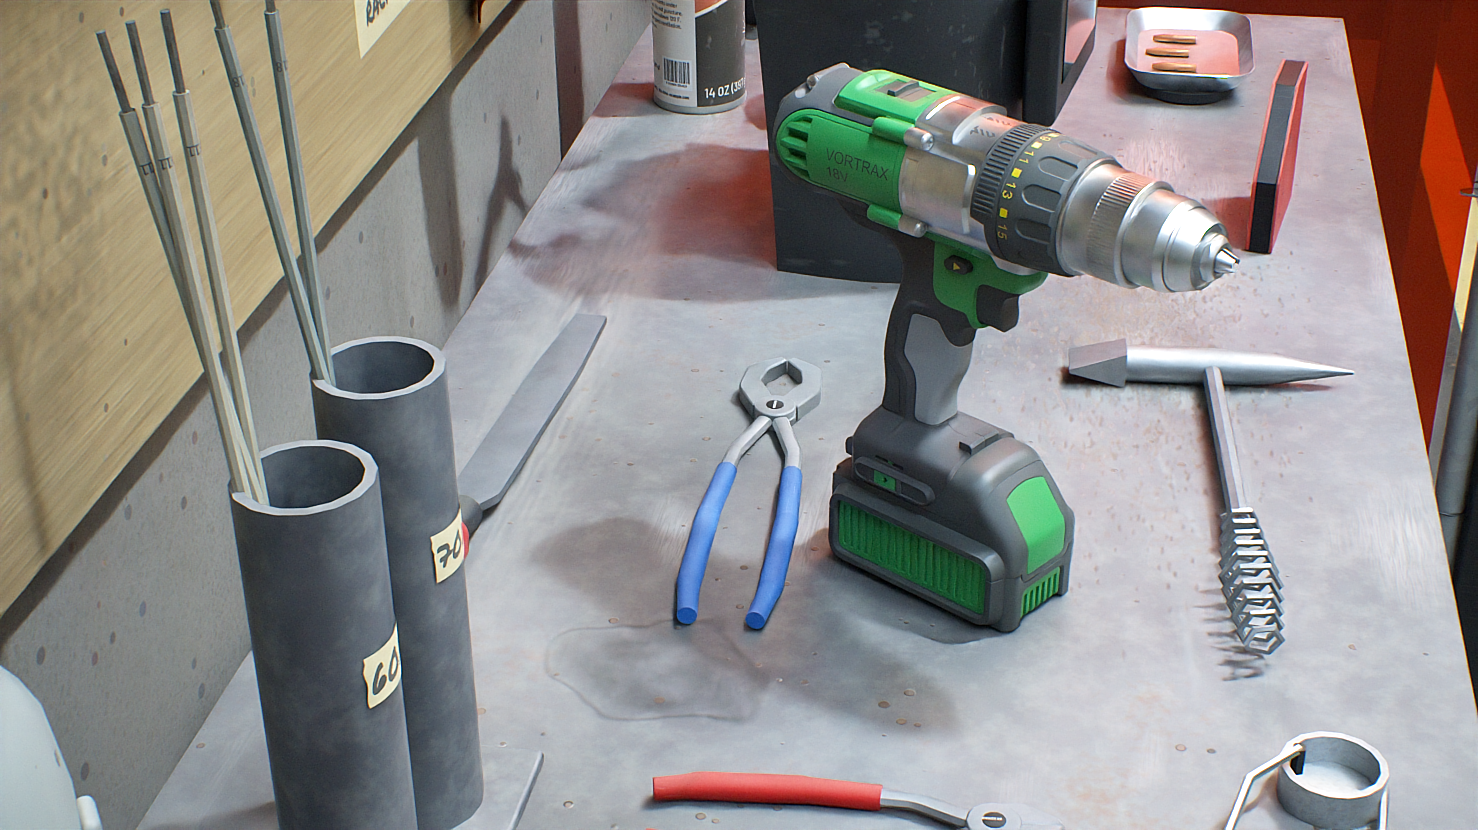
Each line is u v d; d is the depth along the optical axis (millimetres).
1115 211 843
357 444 754
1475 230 3420
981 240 890
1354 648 951
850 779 877
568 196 1390
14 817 434
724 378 1175
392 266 1177
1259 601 975
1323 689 926
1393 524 1039
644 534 1039
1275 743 894
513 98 1389
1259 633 962
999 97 1229
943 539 958
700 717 914
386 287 1170
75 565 831
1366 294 1255
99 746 864
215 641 973
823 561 1017
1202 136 1466
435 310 1260
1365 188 1387
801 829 850
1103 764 883
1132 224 841
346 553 693
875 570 995
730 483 1066
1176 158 1433
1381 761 857
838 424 1129
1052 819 840
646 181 1410
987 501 944
